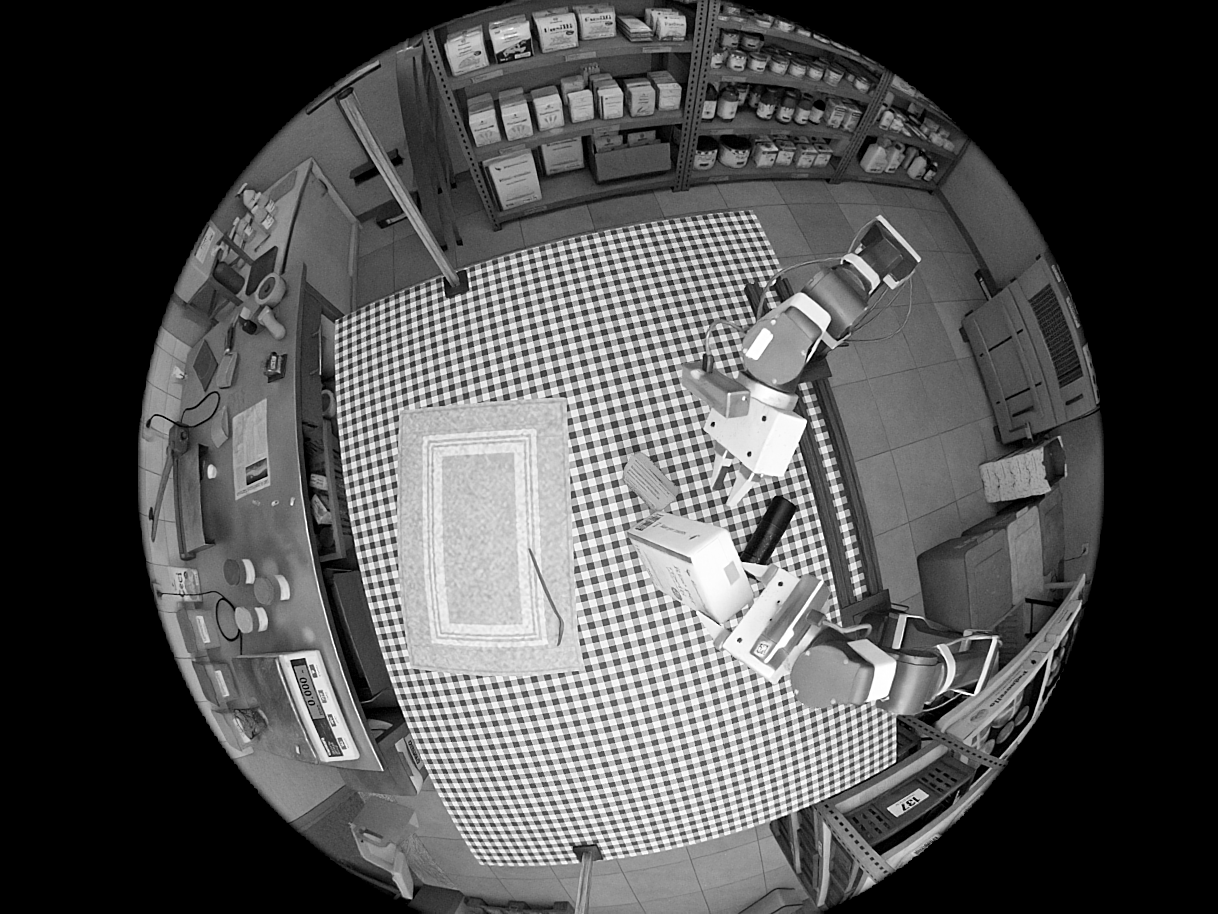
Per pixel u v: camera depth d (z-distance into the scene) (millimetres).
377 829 1342
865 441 1853
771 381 395
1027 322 1332
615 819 843
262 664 763
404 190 637
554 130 1465
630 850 827
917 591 1762
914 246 2006
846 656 338
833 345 785
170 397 898
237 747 658
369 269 1979
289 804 834
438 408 963
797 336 375
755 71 1216
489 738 872
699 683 890
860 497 910
